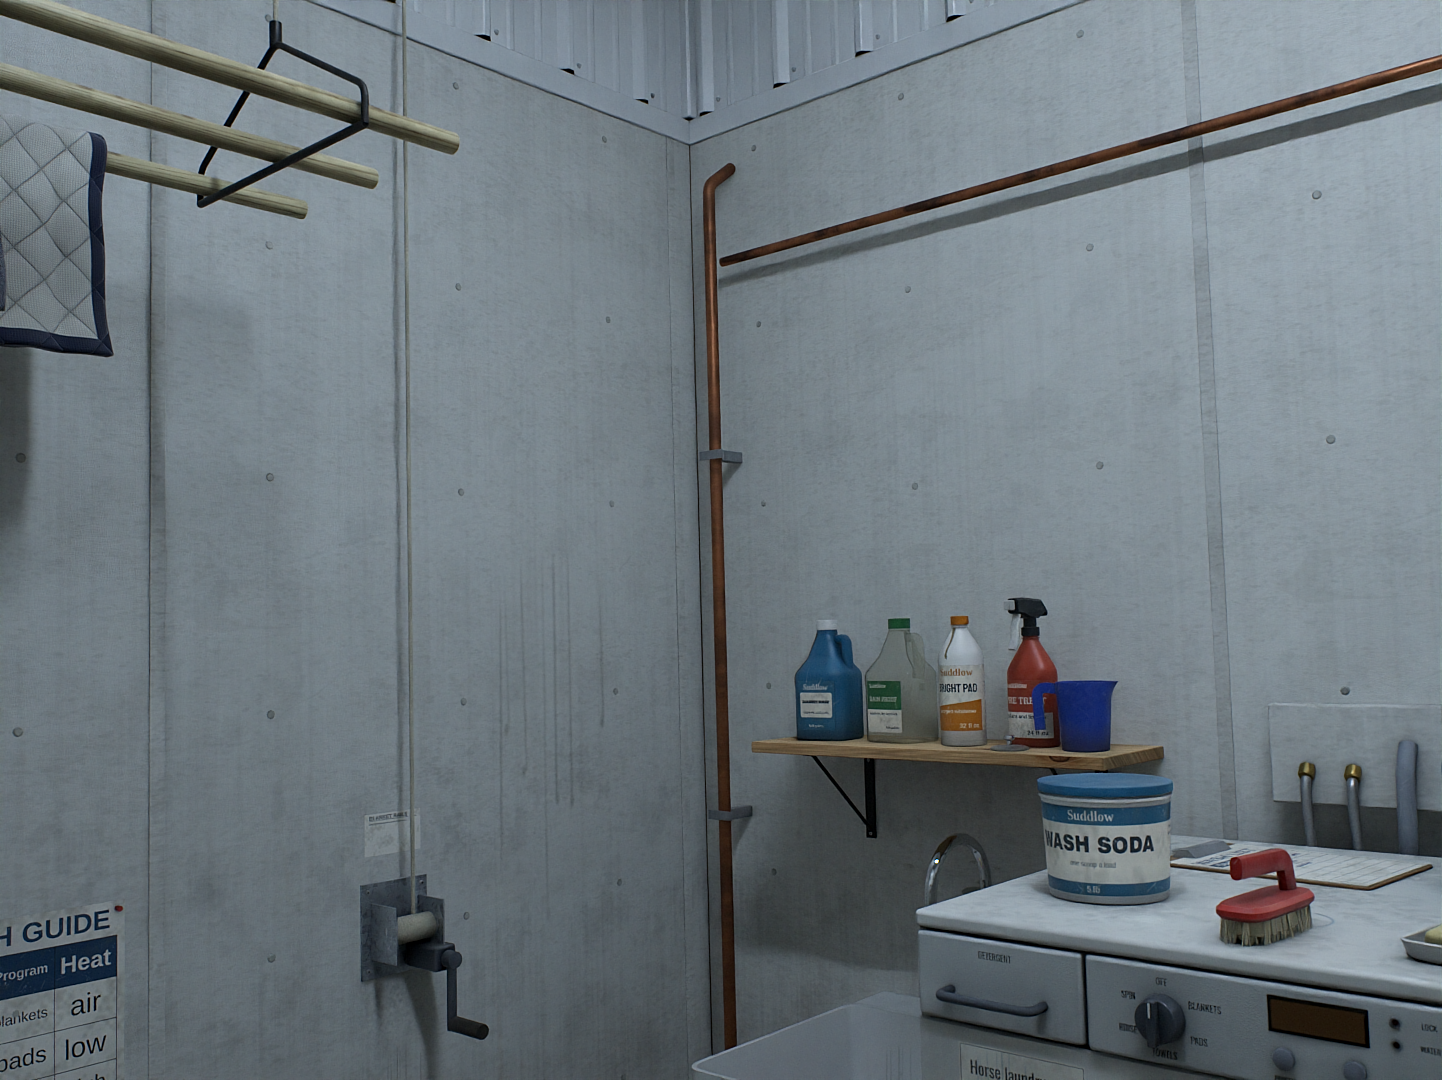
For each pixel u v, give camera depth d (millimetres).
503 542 2655
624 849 2849
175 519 2150
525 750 2663
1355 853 1995
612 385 2911
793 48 2945
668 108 3104
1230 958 1413
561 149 2842
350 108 1720
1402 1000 1306
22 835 1946
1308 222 2191
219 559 2202
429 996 2456
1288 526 2197
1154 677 2343
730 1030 2860
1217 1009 1418
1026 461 2526
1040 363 2513
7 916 1924
